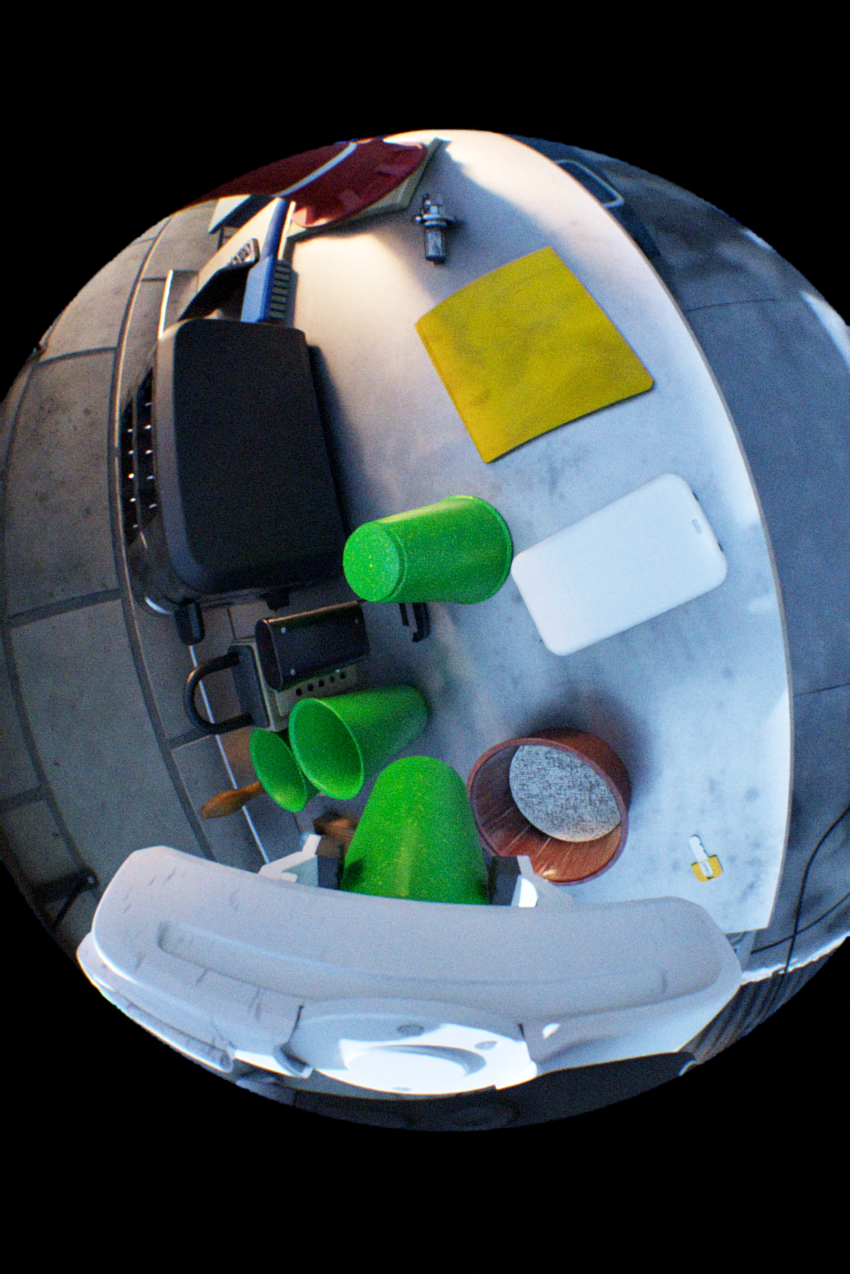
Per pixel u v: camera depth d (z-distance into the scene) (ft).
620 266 0.822
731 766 0.957
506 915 0.434
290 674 0.976
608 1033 0.226
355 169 0.868
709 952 0.324
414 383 1.221
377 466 1.349
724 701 0.949
